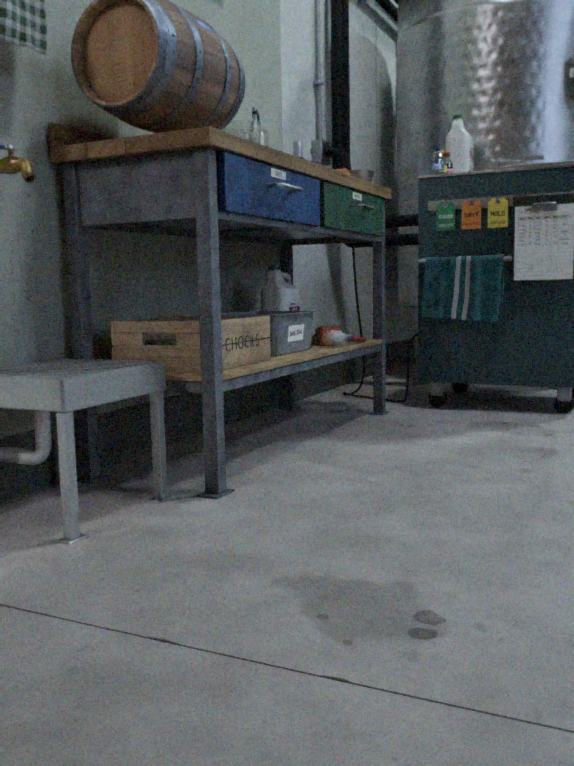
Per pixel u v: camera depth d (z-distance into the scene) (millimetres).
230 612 1202
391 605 1216
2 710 931
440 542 1508
